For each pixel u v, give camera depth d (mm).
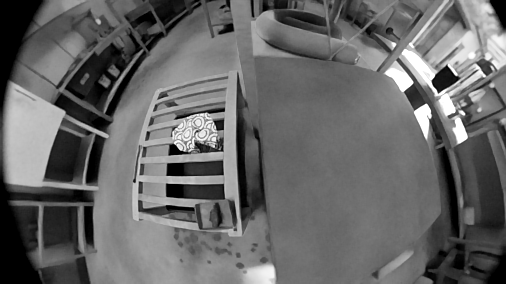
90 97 660
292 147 142
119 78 904
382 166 133
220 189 655
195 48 1194
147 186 634
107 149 716
